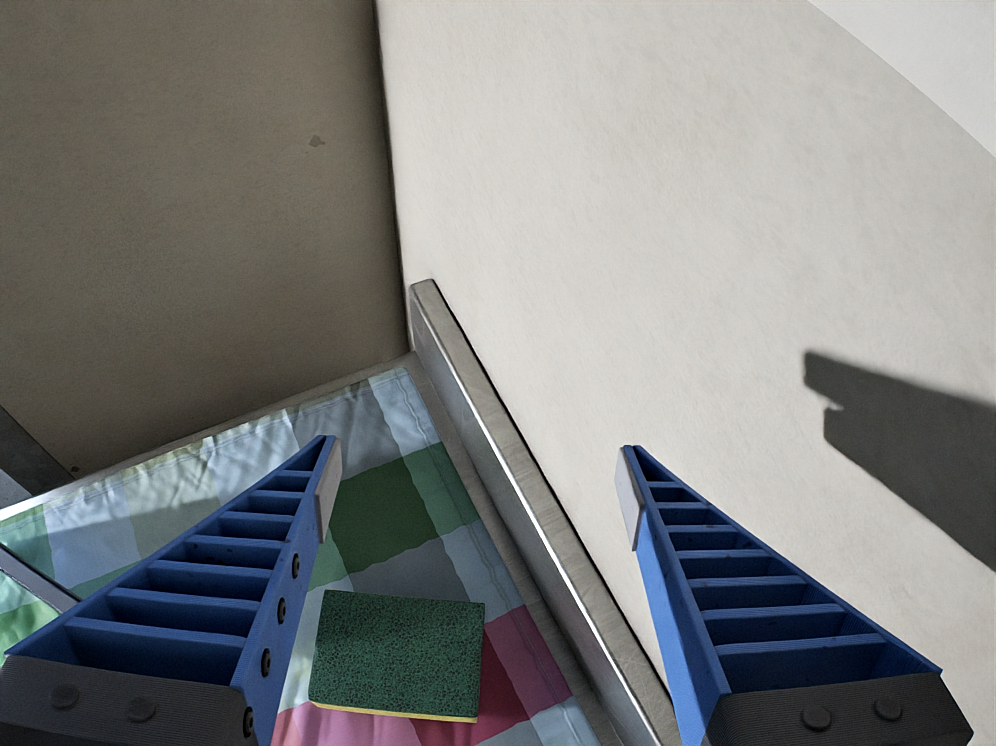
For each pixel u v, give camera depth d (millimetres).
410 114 404
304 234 517
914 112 113
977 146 103
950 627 145
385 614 411
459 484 495
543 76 238
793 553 201
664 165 193
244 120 417
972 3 93
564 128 239
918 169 117
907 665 98
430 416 524
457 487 494
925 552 148
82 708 80
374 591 450
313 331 610
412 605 416
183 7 341
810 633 110
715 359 206
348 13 393
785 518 199
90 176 391
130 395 559
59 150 367
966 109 103
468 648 402
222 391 614
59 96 342
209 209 457
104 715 79
